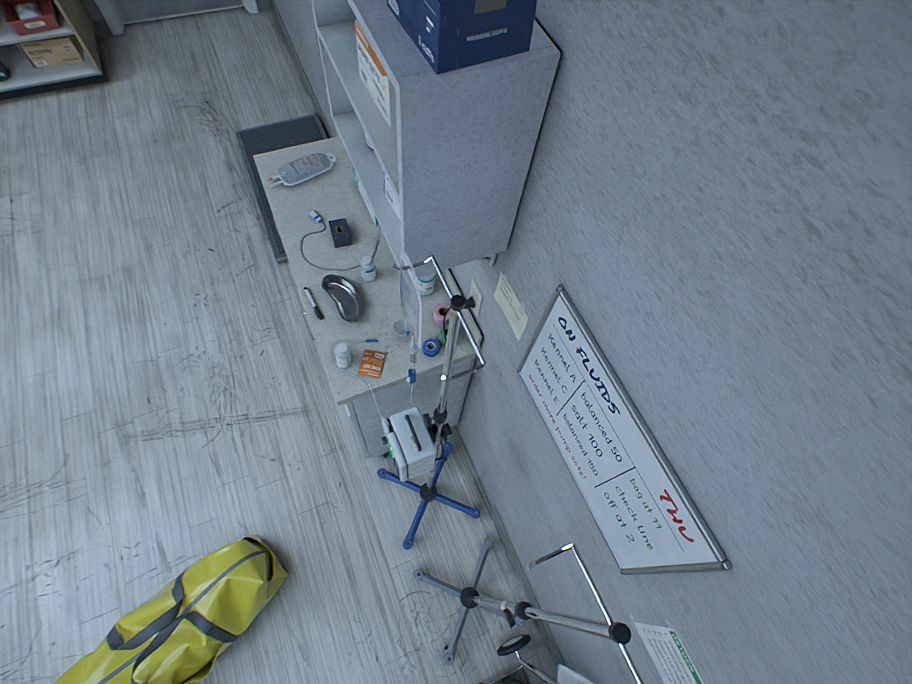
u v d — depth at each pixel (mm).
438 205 873
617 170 676
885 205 391
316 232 1730
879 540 492
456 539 2176
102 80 3255
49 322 2473
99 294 2566
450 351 834
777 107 445
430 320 1612
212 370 2431
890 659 527
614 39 602
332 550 2114
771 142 461
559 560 1535
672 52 530
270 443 2295
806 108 422
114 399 2326
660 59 548
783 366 530
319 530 2145
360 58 923
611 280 775
